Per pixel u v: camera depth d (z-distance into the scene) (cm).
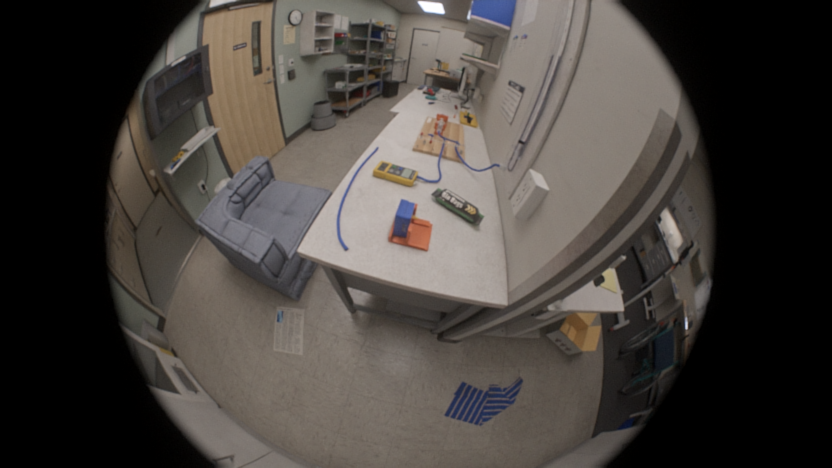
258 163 102.2
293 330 92.8
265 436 38.8
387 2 241.5
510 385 84.6
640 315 108.2
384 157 79.1
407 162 78.7
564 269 28.4
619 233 18.5
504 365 94.1
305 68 179.9
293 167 186.8
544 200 39.9
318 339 93.3
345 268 46.5
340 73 265.5
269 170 115.7
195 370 42.7
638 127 10.3
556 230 33.4
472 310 60.2
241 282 101.5
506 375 89.5
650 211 12.8
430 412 74.3
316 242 49.5
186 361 41.6
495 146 86.6
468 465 46.2
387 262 49.1
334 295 112.6
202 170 97.1
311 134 239.2
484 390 83.6
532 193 40.2
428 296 67.7
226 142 116.2
